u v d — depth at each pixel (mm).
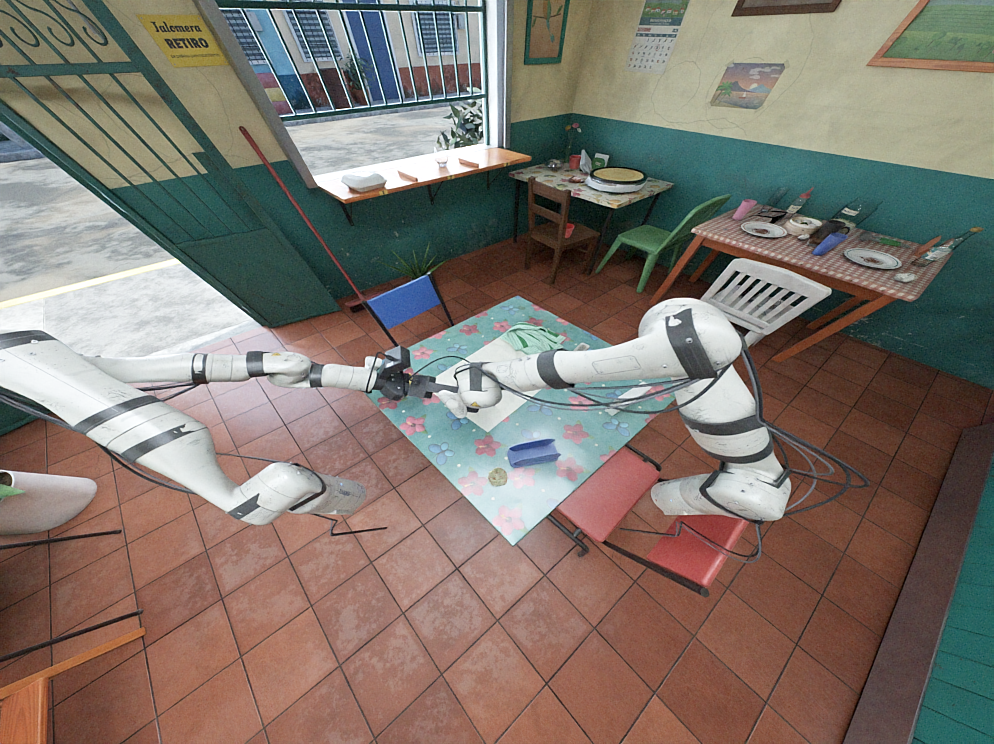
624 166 2386
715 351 291
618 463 1061
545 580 1178
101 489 1417
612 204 1978
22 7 928
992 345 1667
